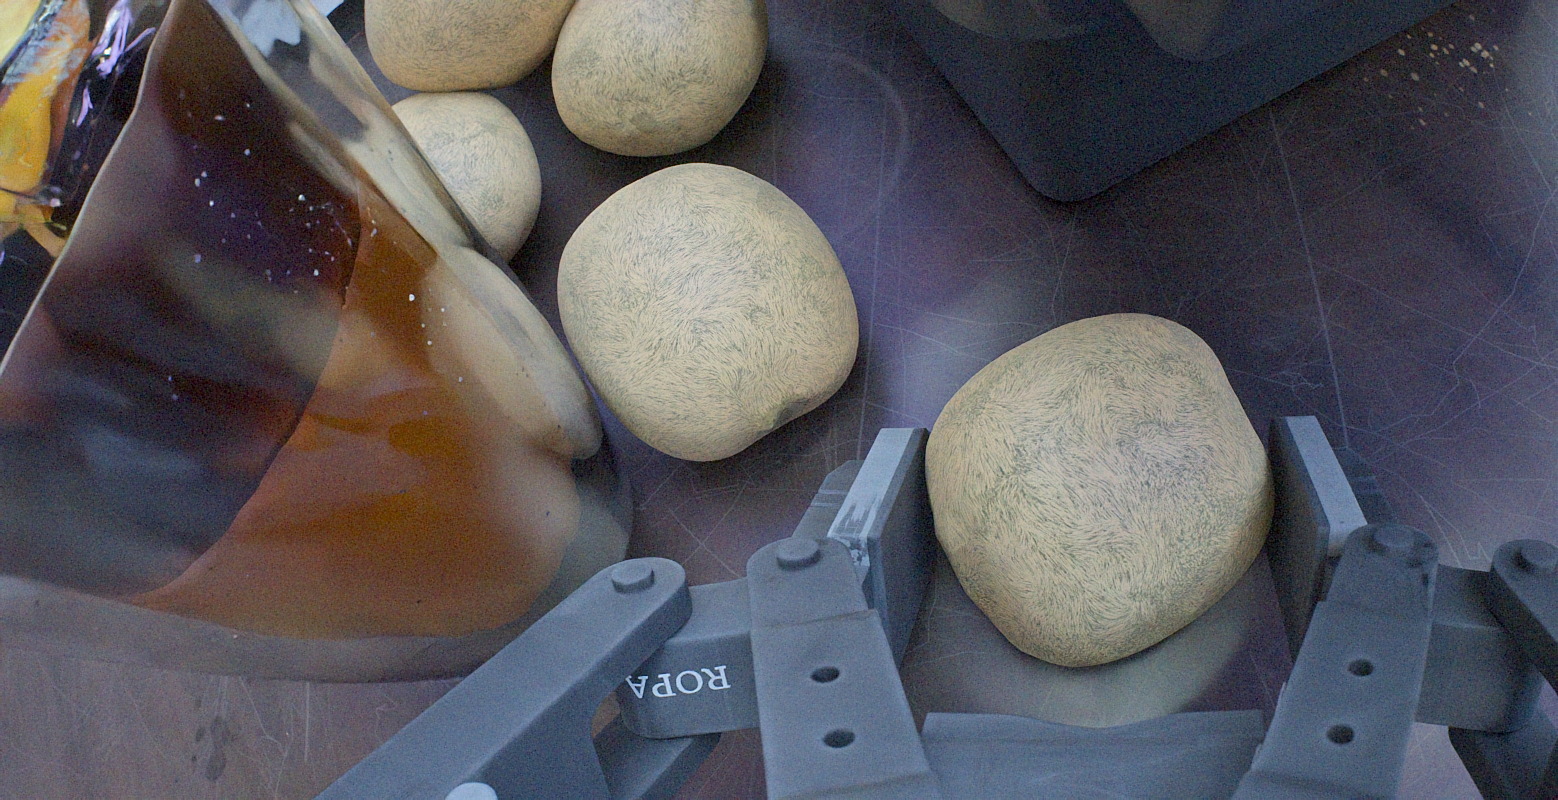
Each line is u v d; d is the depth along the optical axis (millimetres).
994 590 125
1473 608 81
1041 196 179
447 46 180
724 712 113
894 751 71
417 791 80
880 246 186
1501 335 137
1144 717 139
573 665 98
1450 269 145
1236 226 163
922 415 170
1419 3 152
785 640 88
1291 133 166
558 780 93
